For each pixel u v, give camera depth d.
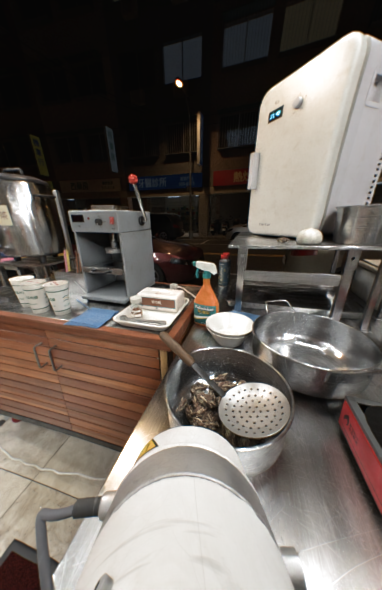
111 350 0.843
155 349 0.771
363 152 0.793
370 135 0.780
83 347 0.886
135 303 0.840
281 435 0.349
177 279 4.269
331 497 0.363
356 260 0.776
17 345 1.016
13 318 0.920
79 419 1.089
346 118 0.703
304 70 0.761
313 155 0.768
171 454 0.101
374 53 0.671
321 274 0.834
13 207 1.062
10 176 1.034
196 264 0.816
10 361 1.081
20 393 1.161
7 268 1.567
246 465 0.349
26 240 1.122
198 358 0.569
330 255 3.288
